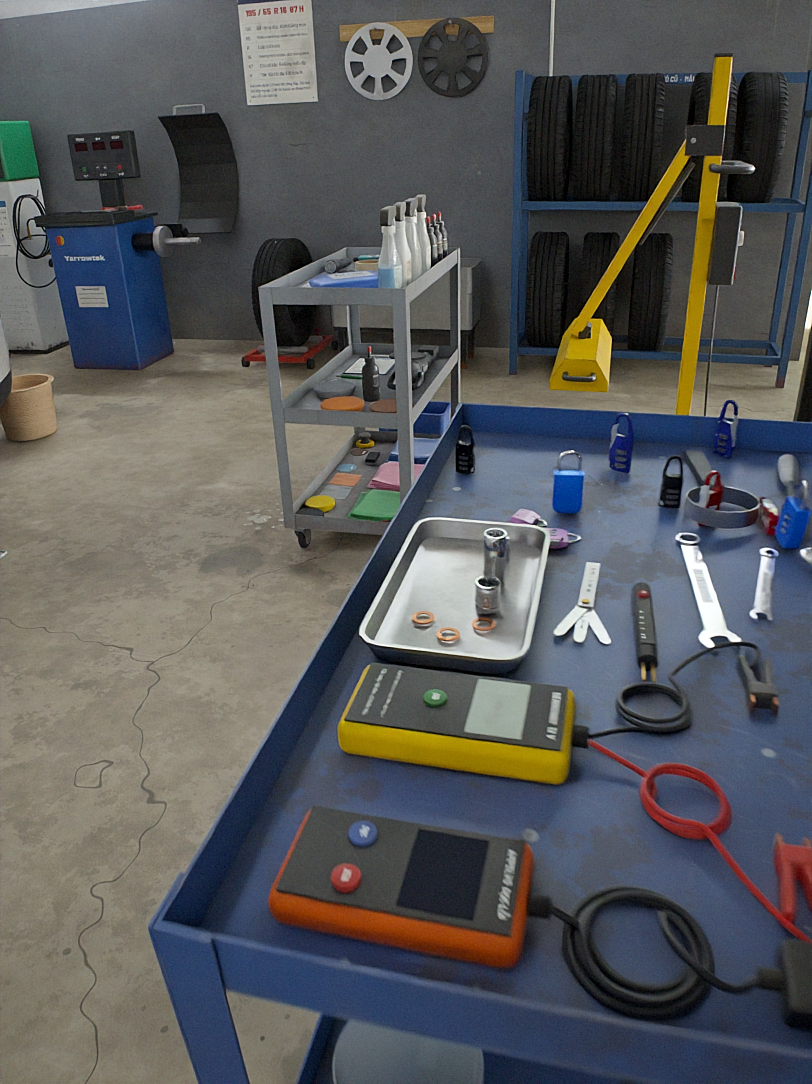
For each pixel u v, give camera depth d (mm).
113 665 2101
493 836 484
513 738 557
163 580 2494
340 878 457
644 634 685
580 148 3694
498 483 1026
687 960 419
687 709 608
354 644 719
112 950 1352
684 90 4029
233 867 503
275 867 502
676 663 678
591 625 729
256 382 4405
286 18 4312
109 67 4674
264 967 410
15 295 5049
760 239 4266
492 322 4843
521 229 4384
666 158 4199
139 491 3120
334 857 474
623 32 3975
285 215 4844
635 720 602
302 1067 690
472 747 558
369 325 4503
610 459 1048
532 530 849
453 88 4253
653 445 1129
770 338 4323
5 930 1388
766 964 430
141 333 4684
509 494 995
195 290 5216
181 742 1827
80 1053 1190
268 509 2933
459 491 1008
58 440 3682
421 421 3187
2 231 4859
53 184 5108
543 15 4026
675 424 1115
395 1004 397
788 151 4038
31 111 4914
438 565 828
